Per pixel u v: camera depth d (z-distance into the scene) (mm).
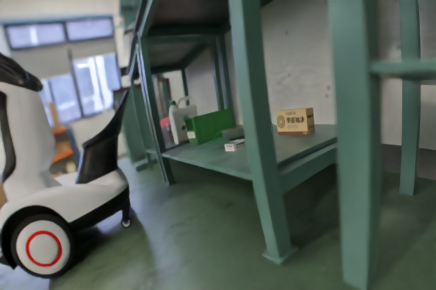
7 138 231
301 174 445
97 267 384
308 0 721
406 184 614
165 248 471
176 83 1824
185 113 1108
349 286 351
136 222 616
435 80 295
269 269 402
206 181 932
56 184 401
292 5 769
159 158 979
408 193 620
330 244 459
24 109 263
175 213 656
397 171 791
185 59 1397
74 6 1690
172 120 1056
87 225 413
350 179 274
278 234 405
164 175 1022
